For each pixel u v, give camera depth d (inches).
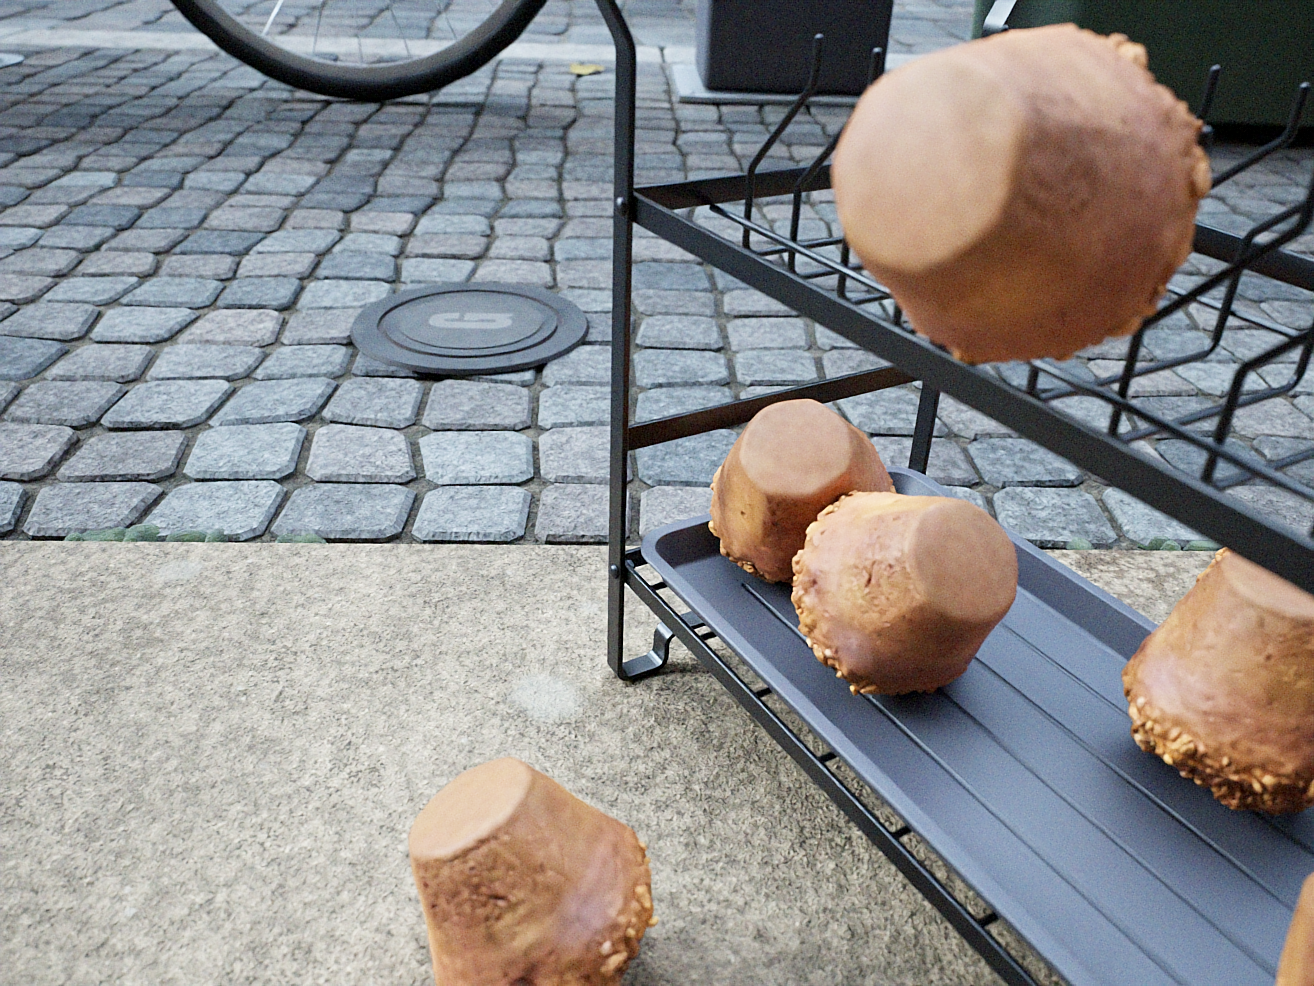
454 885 13.64
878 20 69.58
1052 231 9.24
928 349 11.89
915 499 16.38
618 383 18.29
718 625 17.85
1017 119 8.87
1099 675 18.07
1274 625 13.87
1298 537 8.74
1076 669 18.19
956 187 9.23
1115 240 9.61
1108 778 16.04
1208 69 62.79
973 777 15.97
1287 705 13.88
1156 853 14.85
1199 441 11.15
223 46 65.13
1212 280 10.74
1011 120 8.89
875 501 17.01
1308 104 64.07
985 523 15.94
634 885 14.40
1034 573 19.95
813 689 17.53
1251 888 14.39
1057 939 13.61
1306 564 8.73
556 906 13.70
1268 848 14.99
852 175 9.90
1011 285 9.64
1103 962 13.34
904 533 15.63
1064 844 14.93
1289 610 13.82
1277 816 15.50
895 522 15.89
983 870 13.71
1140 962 13.36
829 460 17.87
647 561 19.43
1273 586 14.30
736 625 18.91
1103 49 10.07
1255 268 15.79
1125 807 15.56
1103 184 9.32
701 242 15.31
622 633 20.80
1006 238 9.17
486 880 13.57
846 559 16.30
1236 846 15.00
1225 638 14.28
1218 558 21.97
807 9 69.09
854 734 16.67
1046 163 9.00
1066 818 15.34
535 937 13.57
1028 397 10.84
